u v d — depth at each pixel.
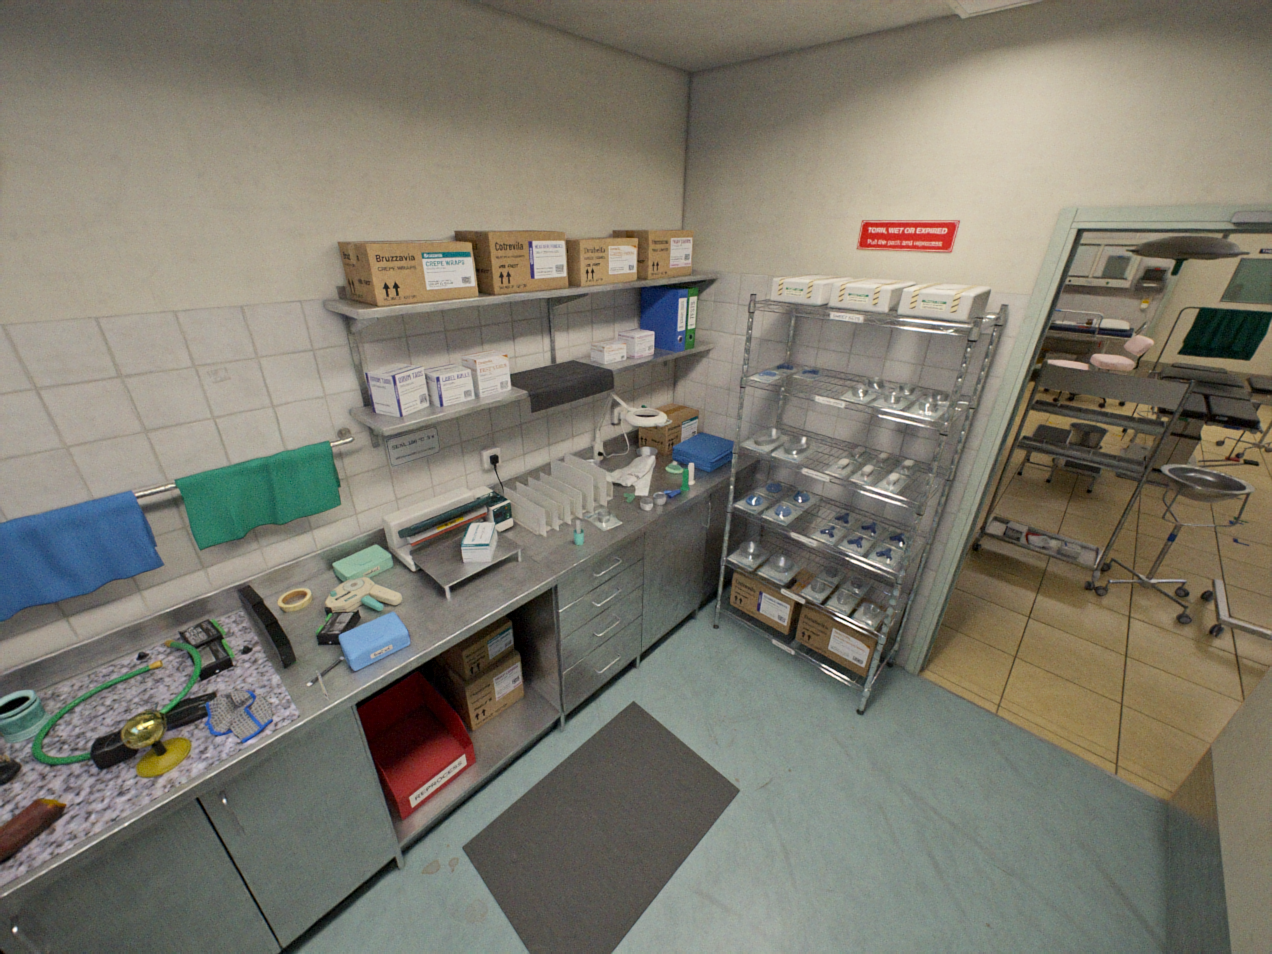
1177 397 2.744
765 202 2.387
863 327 2.260
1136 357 7.120
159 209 1.300
